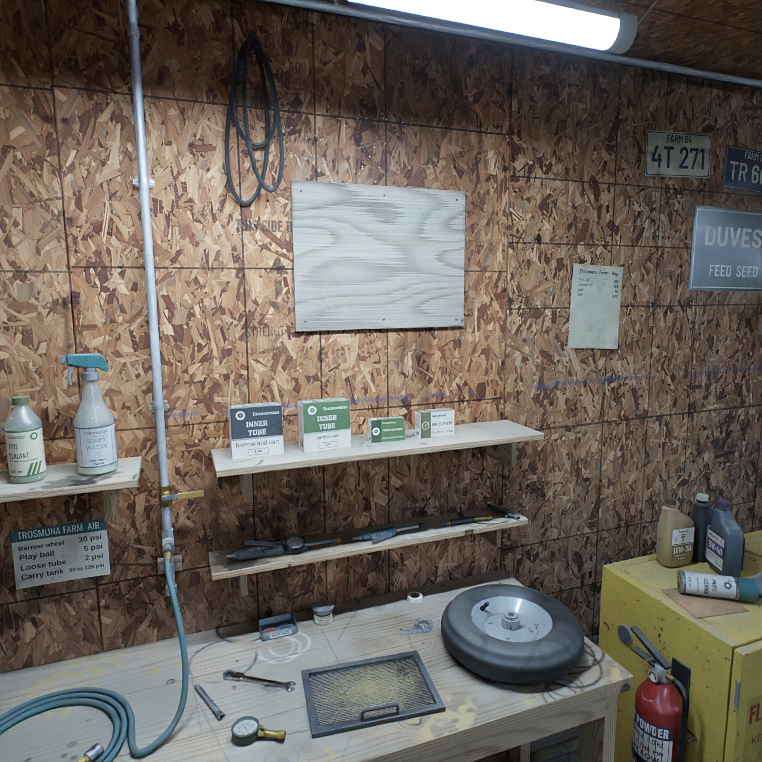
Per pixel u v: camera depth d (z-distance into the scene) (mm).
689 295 2031
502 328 1771
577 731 2011
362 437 1604
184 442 1473
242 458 1404
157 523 1476
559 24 1079
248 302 1483
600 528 2027
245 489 1395
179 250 1407
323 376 1583
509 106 1677
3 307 1290
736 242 2076
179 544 1503
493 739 1244
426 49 1564
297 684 1337
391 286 1607
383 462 1685
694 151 1948
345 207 1529
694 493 2176
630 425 2013
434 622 1586
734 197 2045
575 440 1933
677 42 1648
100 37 1287
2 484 1224
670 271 1984
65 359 1246
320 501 1630
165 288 1407
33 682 1352
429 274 1644
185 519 1500
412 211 1599
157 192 1372
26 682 1352
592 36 1117
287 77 1443
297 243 1496
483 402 1782
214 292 1449
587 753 1434
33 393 1335
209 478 1508
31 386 1331
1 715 1228
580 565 2017
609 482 2014
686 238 1990
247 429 1399
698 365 2093
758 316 2172
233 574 1427
